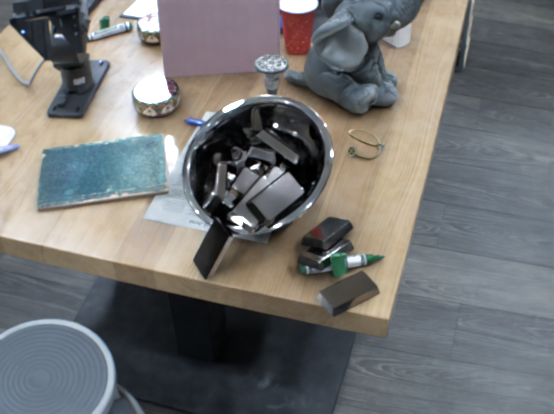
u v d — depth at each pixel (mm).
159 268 1276
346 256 1244
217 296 1274
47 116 1555
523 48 3137
